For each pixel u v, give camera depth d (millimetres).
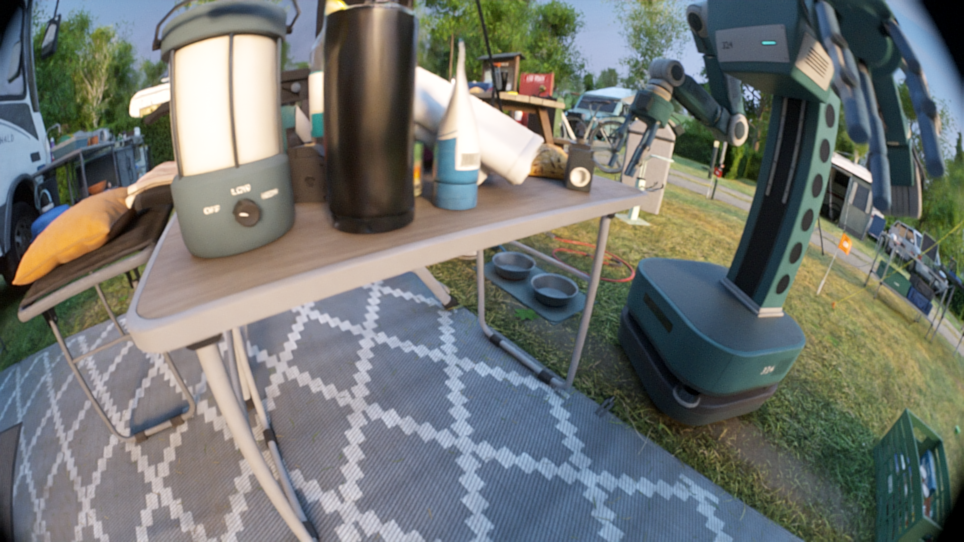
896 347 751
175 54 104
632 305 788
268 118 167
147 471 374
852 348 818
